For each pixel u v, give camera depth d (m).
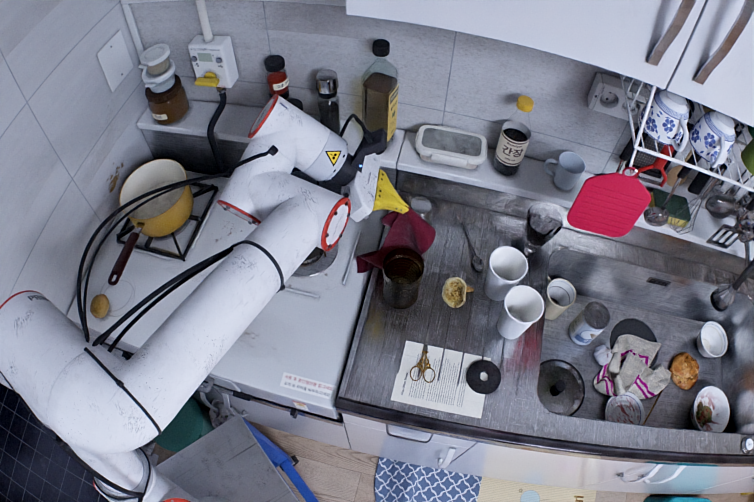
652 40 0.470
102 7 0.842
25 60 0.669
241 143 1.129
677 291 1.112
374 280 1.025
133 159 1.163
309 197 0.653
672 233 1.006
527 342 0.967
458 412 0.890
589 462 0.981
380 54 0.866
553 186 1.044
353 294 1.037
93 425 0.378
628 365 1.114
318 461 1.607
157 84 1.022
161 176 1.118
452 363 0.941
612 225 0.776
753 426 0.879
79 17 0.780
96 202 1.041
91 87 0.907
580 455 0.857
